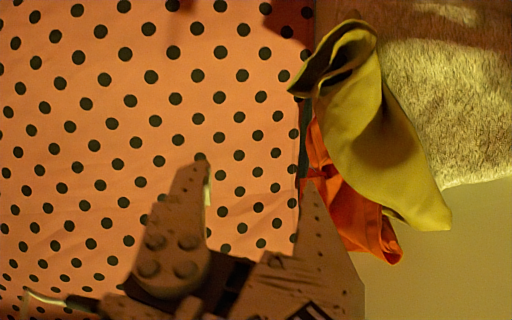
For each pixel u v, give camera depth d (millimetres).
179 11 306
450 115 152
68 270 365
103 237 376
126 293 69
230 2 318
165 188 394
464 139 144
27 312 379
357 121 191
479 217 155
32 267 348
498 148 126
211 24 320
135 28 298
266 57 351
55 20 268
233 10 321
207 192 136
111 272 385
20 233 340
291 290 70
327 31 322
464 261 165
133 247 388
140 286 72
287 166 440
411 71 172
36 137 322
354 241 277
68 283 374
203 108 370
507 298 125
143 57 312
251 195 434
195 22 314
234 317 62
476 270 154
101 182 366
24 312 69
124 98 333
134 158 371
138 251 74
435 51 146
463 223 168
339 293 69
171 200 111
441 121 157
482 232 152
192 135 384
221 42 330
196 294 71
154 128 365
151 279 66
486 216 149
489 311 137
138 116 351
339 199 319
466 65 131
